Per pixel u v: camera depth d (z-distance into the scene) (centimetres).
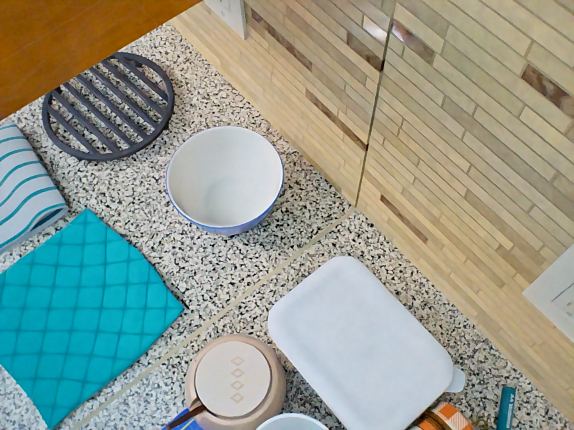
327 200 76.4
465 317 69.5
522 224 49.4
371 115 58.0
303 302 62.4
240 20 67.5
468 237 57.8
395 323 61.4
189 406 59.2
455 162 51.7
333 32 54.3
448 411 57.3
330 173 75.4
